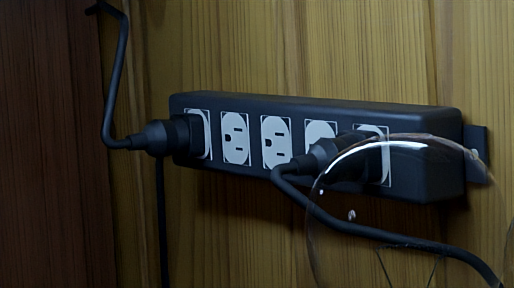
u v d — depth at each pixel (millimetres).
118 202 1034
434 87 718
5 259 981
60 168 1004
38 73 986
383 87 748
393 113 690
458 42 698
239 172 818
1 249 979
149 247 1004
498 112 675
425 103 721
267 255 869
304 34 807
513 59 662
